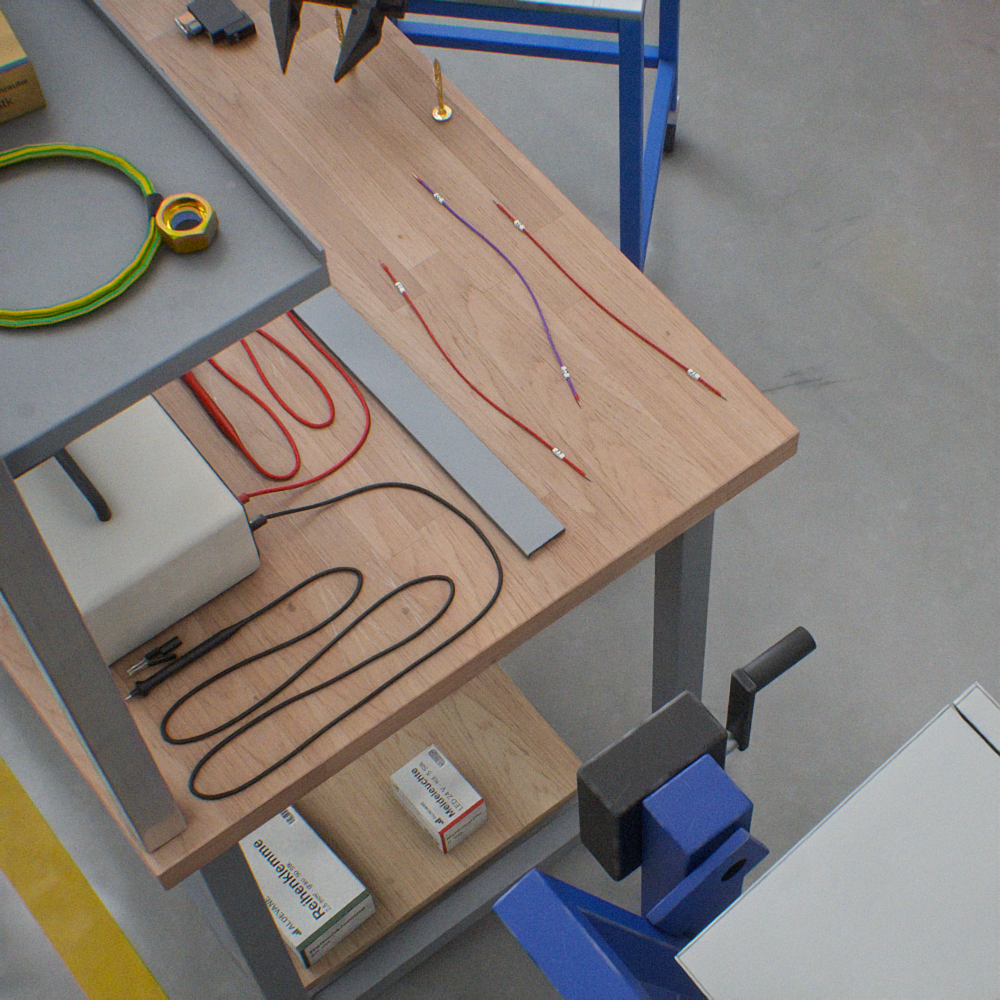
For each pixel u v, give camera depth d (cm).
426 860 240.9
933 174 320.1
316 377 192.8
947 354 302.6
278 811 174.5
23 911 258.5
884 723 272.1
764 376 300.5
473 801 238.0
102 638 172.8
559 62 331.9
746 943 120.6
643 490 187.0
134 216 136.0
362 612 180.5
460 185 205.2
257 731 174.6
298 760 173.3
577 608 280.8
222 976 254.3
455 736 249.0
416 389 191.7
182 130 139.8
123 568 170.1
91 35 144.3
